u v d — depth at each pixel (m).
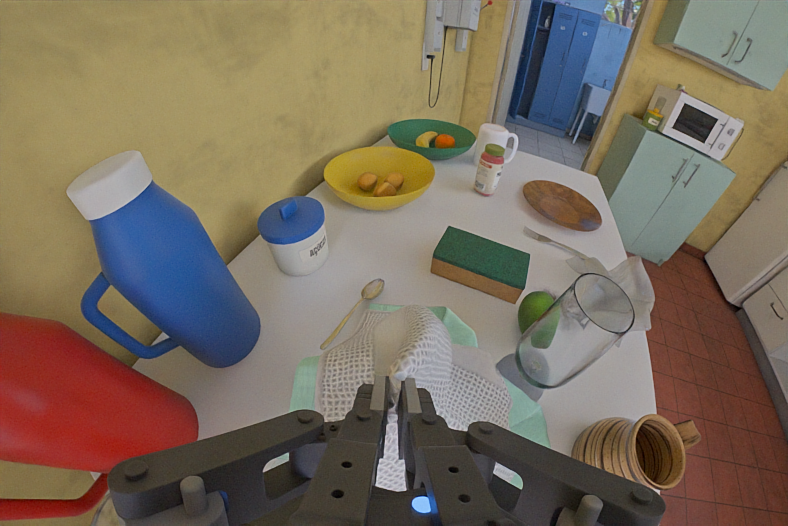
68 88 0.129
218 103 0.305
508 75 1.762
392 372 0.119
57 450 0.082
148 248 0.160
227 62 0.286
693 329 1.127
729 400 0.792
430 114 1.231
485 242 0.418
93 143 0.173
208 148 0.321
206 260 0.219
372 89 0.678
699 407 0.803
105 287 0.159
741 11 0.507
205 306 0.224
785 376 0.718
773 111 0.762
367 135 0.755
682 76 0.993
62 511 0.082
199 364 0.291
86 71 0.138
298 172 0.538
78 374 0.108
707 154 0.956
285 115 0.439
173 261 0.179
